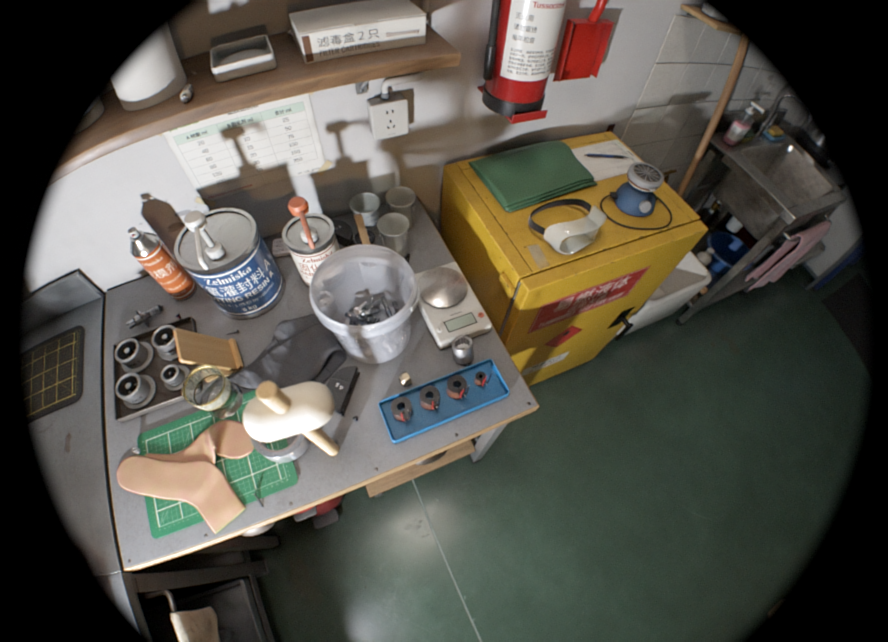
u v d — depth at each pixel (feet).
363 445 2.354
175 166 2.323
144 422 2.329
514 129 3.304
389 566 4.231
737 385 5.578
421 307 2.740
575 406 5.303
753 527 4.539
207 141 2.285
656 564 4.326
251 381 2.441
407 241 2.988
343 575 4.152
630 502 4.692
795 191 4.821
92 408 2.341
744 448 5.084
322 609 3.960
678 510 4.652
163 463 2.183
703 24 2.876
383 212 3.343
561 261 2.781
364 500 4.575
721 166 5.319
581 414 5.249
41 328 2.610
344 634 3.849
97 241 2.455
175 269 2.573
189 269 2.217
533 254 2.800
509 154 3.206
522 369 4.370
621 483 4.808
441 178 3.464
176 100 1.553
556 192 3.102
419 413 2.462
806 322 6.278
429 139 3.046
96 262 2.586
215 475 2.174
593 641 3.901
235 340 2.623
